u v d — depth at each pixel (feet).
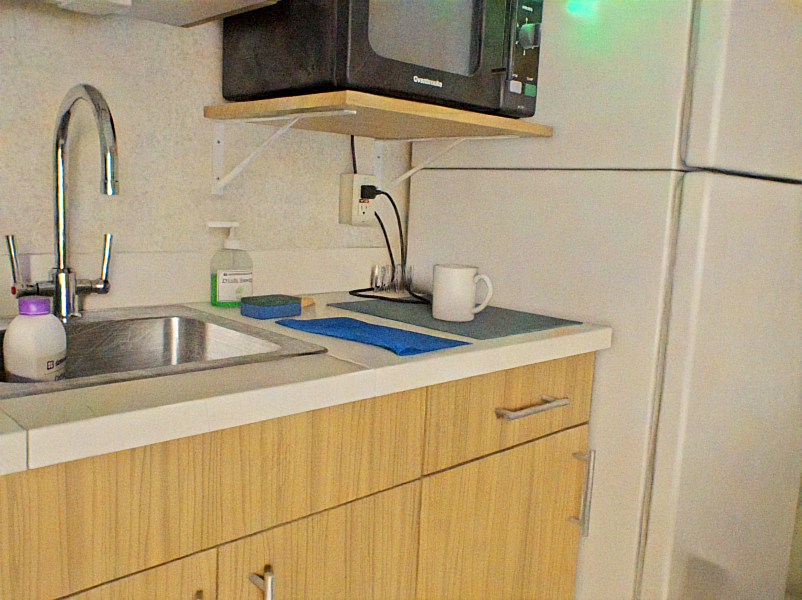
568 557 4.593
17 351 3.115
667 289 4.181
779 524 5.604
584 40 4.420
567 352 4.072
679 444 4.157
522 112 4.472
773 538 5.549
